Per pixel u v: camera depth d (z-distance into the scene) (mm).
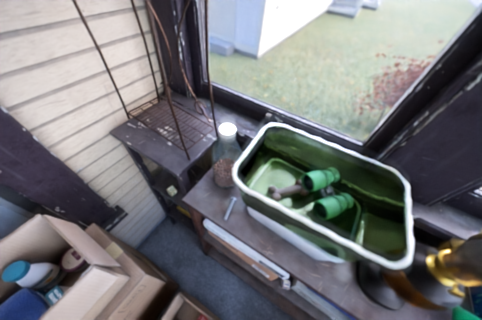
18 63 436
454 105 377
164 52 716
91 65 563
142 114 661
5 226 701
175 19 598
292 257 516
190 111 751
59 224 520
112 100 666
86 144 654
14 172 499
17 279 472
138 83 724
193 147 629
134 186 957
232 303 1097
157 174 1077
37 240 532
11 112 466
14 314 472
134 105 752
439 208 551
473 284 309
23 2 405
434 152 450
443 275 334
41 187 571
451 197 538
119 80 653
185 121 653
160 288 824
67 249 632
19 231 482
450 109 384
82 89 572
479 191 504
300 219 353
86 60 548
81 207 721
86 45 528
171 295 1073
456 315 426
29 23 423
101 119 666
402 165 512
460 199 529
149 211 1186
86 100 592
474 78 342
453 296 334
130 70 672
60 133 573
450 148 428
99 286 479
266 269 729
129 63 661
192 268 1195
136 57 665
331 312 695
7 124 447
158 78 789
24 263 486
